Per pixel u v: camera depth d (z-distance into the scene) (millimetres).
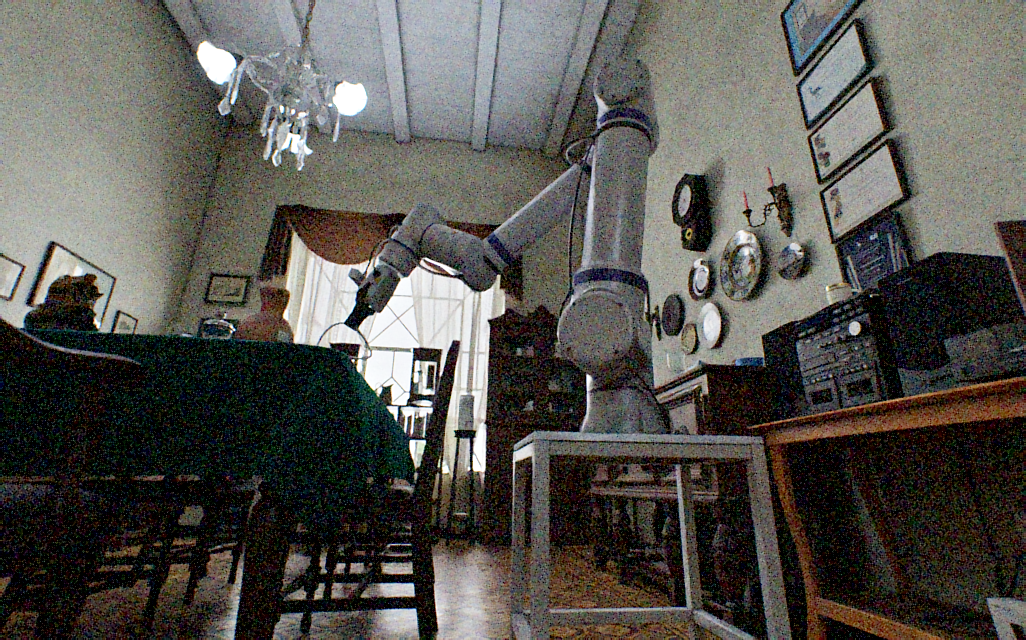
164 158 4347
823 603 1287
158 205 4301
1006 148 1268
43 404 886
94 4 3502
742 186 2452
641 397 1060
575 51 4475
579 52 4485
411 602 1345
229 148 5347
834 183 1810
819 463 1702
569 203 1294
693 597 1150
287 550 966
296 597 2068
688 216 2803
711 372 1741
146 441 892
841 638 1560
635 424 1034
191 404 916
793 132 2088
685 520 1207
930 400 996
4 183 2907
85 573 706
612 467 2649
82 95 3426
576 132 5656
